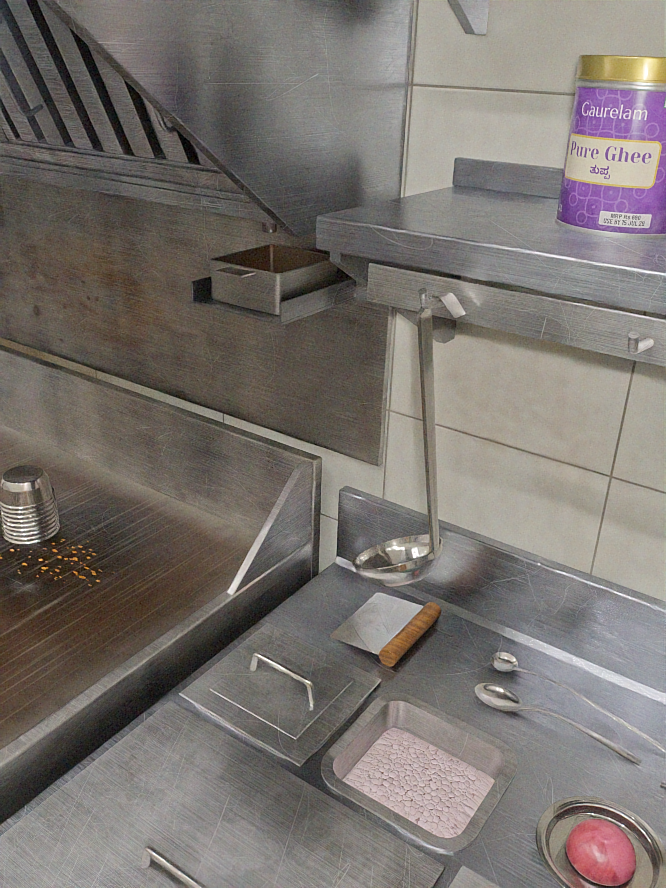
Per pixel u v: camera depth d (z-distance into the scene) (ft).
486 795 2.693
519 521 3.351
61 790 2.638
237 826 2.533
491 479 3.360
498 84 2.793
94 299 4.351
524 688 3.172
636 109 2.043
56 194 4.237
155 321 4.131
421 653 3.337
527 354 3.075
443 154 2.995
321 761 2.809
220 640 3.416
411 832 2.554
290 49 2.381
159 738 2.843
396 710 3.089
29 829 2.503
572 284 1.961
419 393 3.420
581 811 2.648
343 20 2.546
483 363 3.196
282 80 2.389
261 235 3.544
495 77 2.791
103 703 2.902
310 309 3.120
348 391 3.562
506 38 2.726
